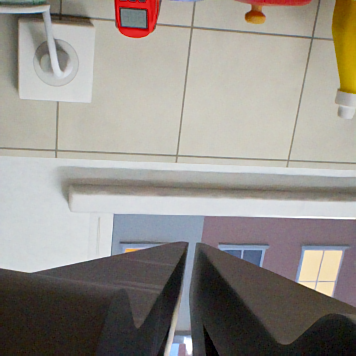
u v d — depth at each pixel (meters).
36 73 0.703
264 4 0.585
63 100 0.723
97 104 0.751
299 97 0.795
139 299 0.065
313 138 0.824
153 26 0.636
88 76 0.716
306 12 0.749
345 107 0.715
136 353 0.056
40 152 0.764
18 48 0.689
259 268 0.091
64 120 0.752
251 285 0.078
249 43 0.753
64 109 0.746
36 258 0.835
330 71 0.788
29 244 0.824
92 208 0.792
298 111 0.803
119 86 0.746
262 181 0.848
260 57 0.763
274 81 0.780
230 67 0.761
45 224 0.816
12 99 0.730
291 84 0.785
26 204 0.799
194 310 0.104
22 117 0.741
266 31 0.750
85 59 0.707
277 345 0.056
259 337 0.062
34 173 0.783
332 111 0.812
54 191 0.799
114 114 0.760
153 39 0.730
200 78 0.760
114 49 0.726
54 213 0.812
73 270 0.074
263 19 0.618
